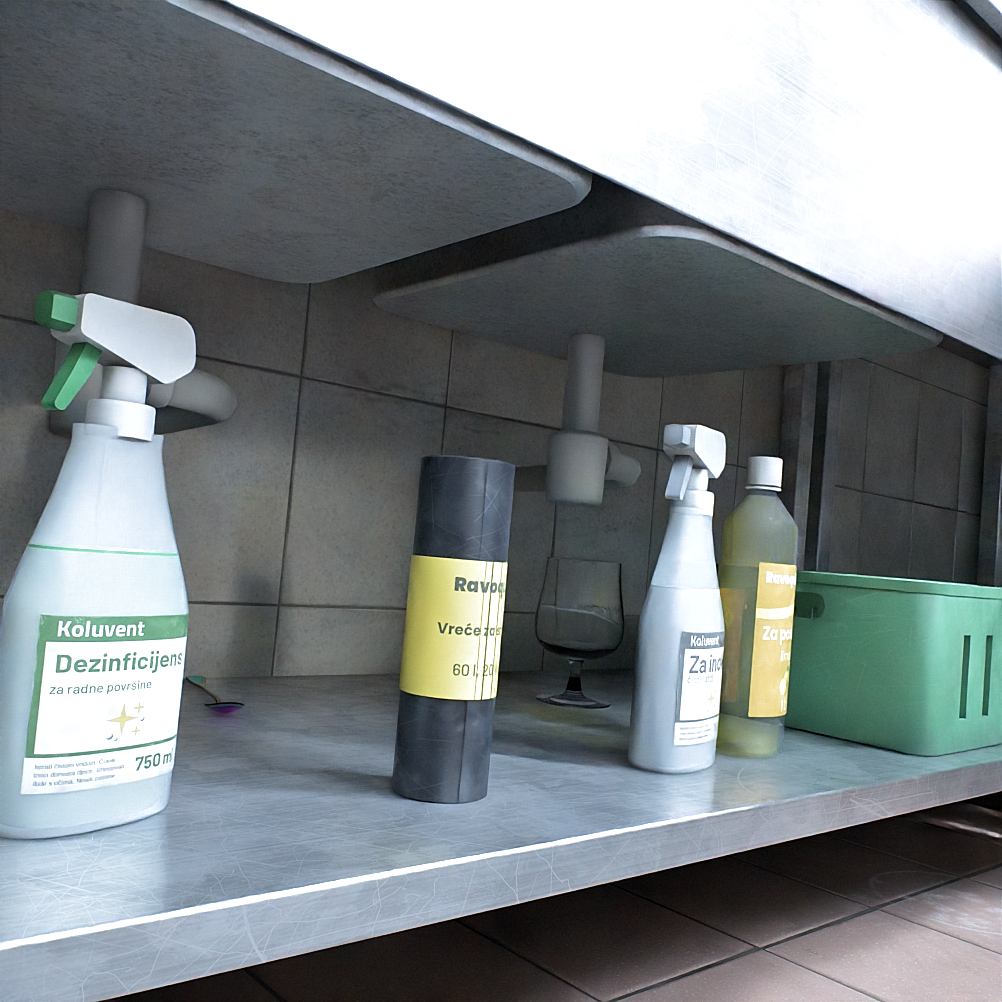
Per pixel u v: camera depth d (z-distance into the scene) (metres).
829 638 0.952
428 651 0.585
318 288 1.080
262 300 1.036
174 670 0.512
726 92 0.615
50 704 0.456
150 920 0.379
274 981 0.720
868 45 0.728
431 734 0.582
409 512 1.167
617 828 0.560
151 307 0.959
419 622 0.591
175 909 0.388
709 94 0.604
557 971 0.780
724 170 0.615
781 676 0.815
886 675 0.906
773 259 0.722
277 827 0.506
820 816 0.696
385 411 1.141
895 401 1.934
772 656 0.806
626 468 1.029
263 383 1.039
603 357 1.002
